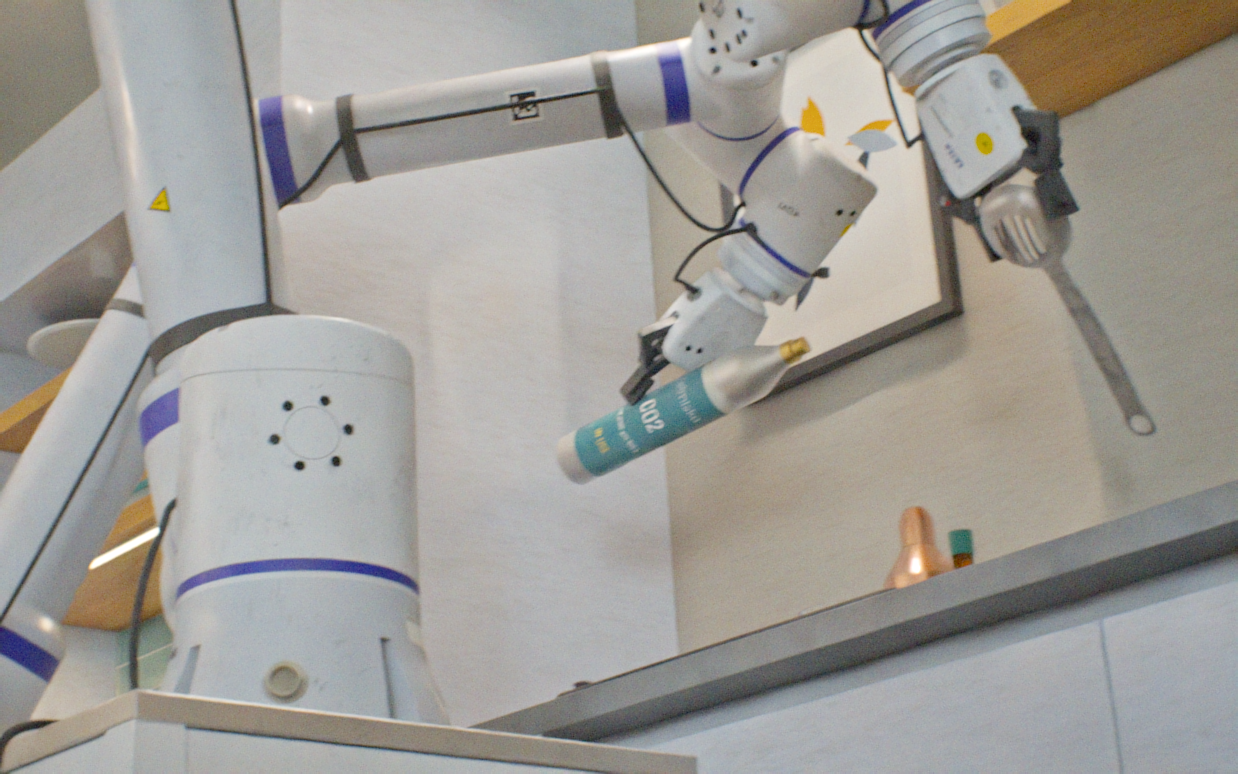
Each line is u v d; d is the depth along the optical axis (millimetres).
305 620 1286
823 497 2551
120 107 1649
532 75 2141
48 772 1158
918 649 1802
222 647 1284
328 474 1327
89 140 3475
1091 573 1615
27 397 3655
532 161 2794
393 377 1387
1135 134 2297
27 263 3568
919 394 2464
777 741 1842
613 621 2633
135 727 1092
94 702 3769
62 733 1151
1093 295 2297
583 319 2765
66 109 4128
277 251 1629
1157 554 1575
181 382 1407
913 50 1859
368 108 2129
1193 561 1599
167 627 3700
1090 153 2340
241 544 1309
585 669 2577
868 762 1757
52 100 4092
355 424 1349
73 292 3642
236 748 1129
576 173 2844
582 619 2599
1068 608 1690
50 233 3520
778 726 1845
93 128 3472
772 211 2239
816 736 1808
